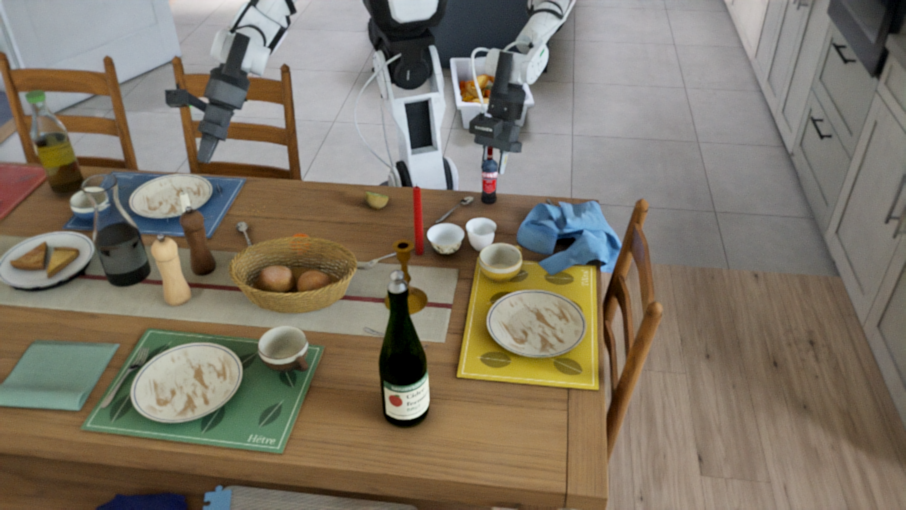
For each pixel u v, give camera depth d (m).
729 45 4.660
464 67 4.156
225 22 5.042
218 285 1.725
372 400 1.452
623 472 2.217
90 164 2.447
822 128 3.011
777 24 3.722
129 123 3.940
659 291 2.851
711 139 3.750
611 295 1.765
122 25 4.207
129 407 1.438
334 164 3.597
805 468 2.222
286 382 1.484
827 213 2.892
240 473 1.501
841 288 2.854
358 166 3.581
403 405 1.355
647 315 1.368
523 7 4.170
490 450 1.358
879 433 2.319
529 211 1.947
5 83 2.311
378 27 2.081
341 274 1.726
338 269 1.732
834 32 2.957
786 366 2.542
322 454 1.354
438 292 1.698
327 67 4.463
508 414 1.422
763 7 3.995
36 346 1.572
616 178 3.476
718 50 4.602
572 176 3.493
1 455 1.724
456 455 1.350
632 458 2.255
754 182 3.438
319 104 4.089
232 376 1.481
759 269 2.948
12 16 3.684
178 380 1.483
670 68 4.406
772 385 2.477
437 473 1.320
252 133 2.330
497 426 1.400
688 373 2.522
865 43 2.595
